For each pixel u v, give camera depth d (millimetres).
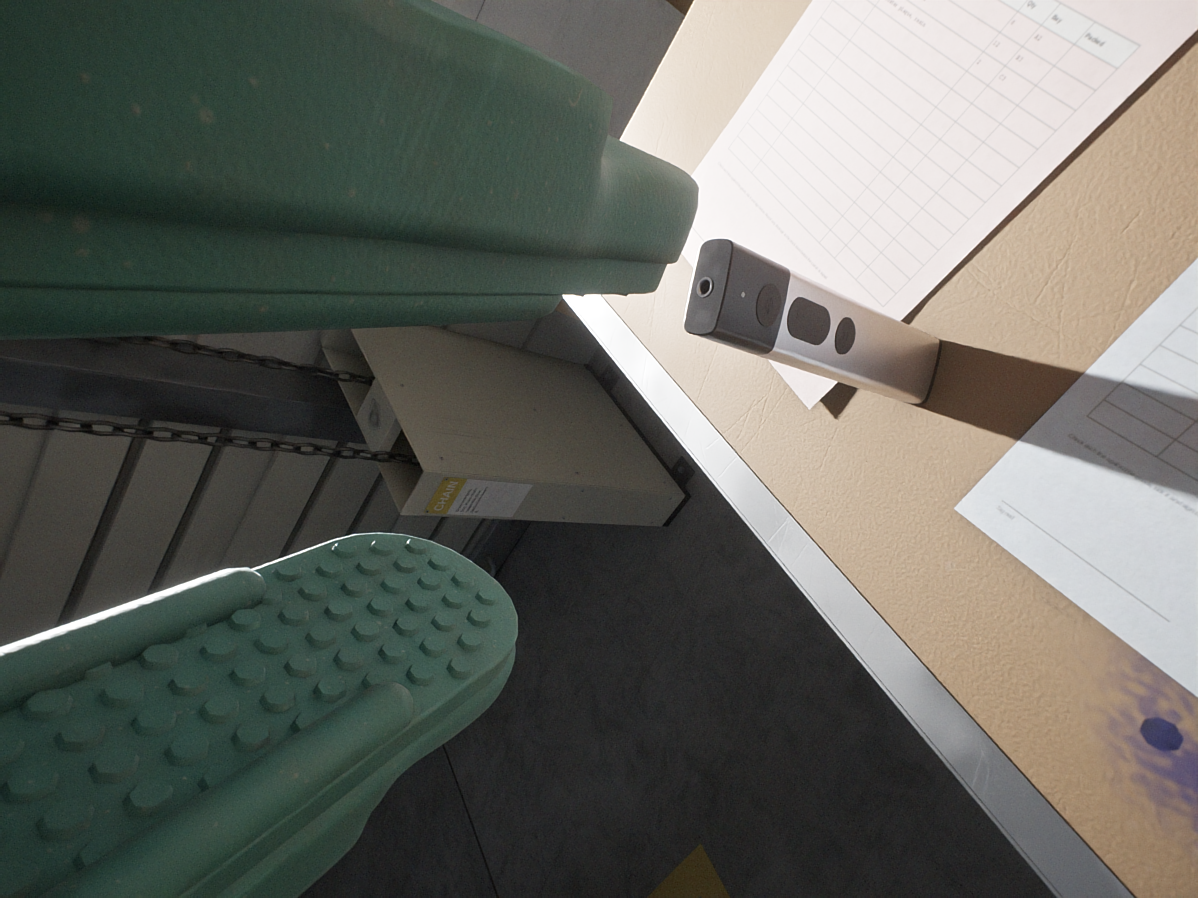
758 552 1415
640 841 1561
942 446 302
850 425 329
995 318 293
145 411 1215
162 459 1320
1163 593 251
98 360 1158
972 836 1133
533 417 1421
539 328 1640
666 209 66
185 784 65
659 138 427
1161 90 268
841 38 352
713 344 386
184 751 66
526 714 1847
